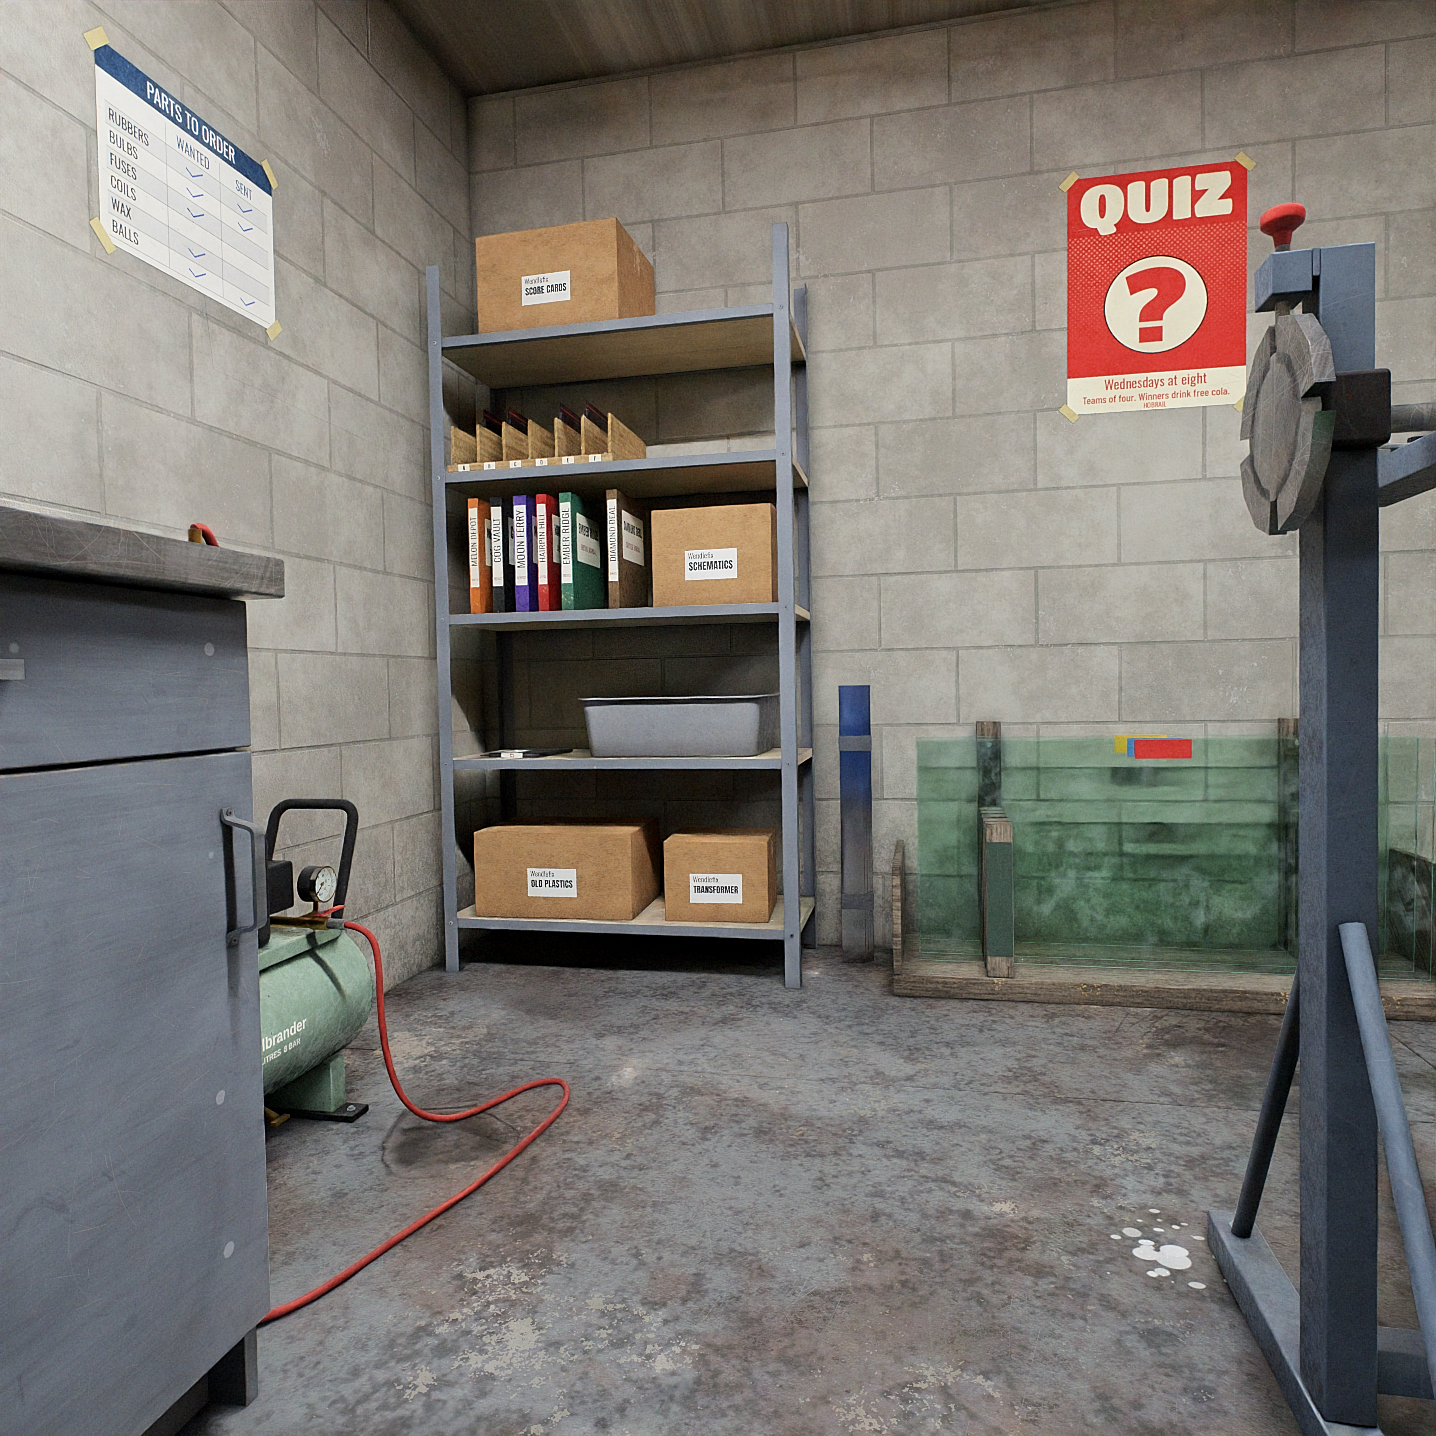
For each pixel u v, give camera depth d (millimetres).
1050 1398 961
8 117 1377
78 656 765
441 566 2434
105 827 788
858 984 2298
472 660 2764
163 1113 844
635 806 2744
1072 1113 1592
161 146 1653
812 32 2528
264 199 1911
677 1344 1051
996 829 2154
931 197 2513
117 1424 792
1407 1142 760
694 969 2446
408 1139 1545
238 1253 933
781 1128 1558
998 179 2476
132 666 817
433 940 2527
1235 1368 998
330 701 2104
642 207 2679
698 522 2325
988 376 2498
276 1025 1436
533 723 2802
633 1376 1003
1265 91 2338
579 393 2737
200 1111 887
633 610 2333
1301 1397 910
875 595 2579
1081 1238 1235
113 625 799
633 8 2426
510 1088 1736
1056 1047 1879
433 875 2531
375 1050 1937
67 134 1472
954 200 2501
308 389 2041
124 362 1572
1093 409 2446
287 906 1589
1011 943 2155
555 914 2433
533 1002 2212
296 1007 1487
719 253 2638
